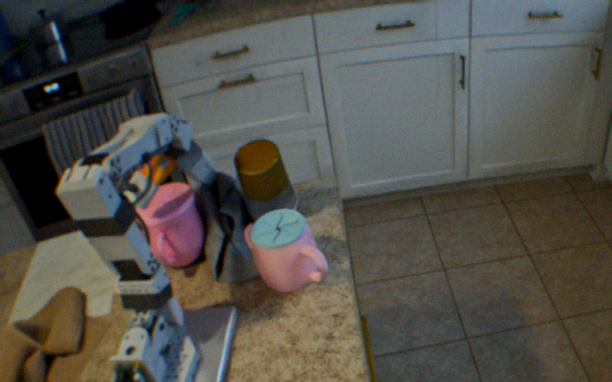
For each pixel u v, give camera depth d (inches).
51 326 22.54
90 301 25.32
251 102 66.55
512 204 89.88
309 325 25.04
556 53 74.29
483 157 84.40
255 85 65.02
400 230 84.56
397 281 77.08
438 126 78.13
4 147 53.93
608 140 87.60
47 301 25.17
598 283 78.12
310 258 25.87
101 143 58.03
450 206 88.99
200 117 65.39
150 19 60.35
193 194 25.82
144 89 57.94
